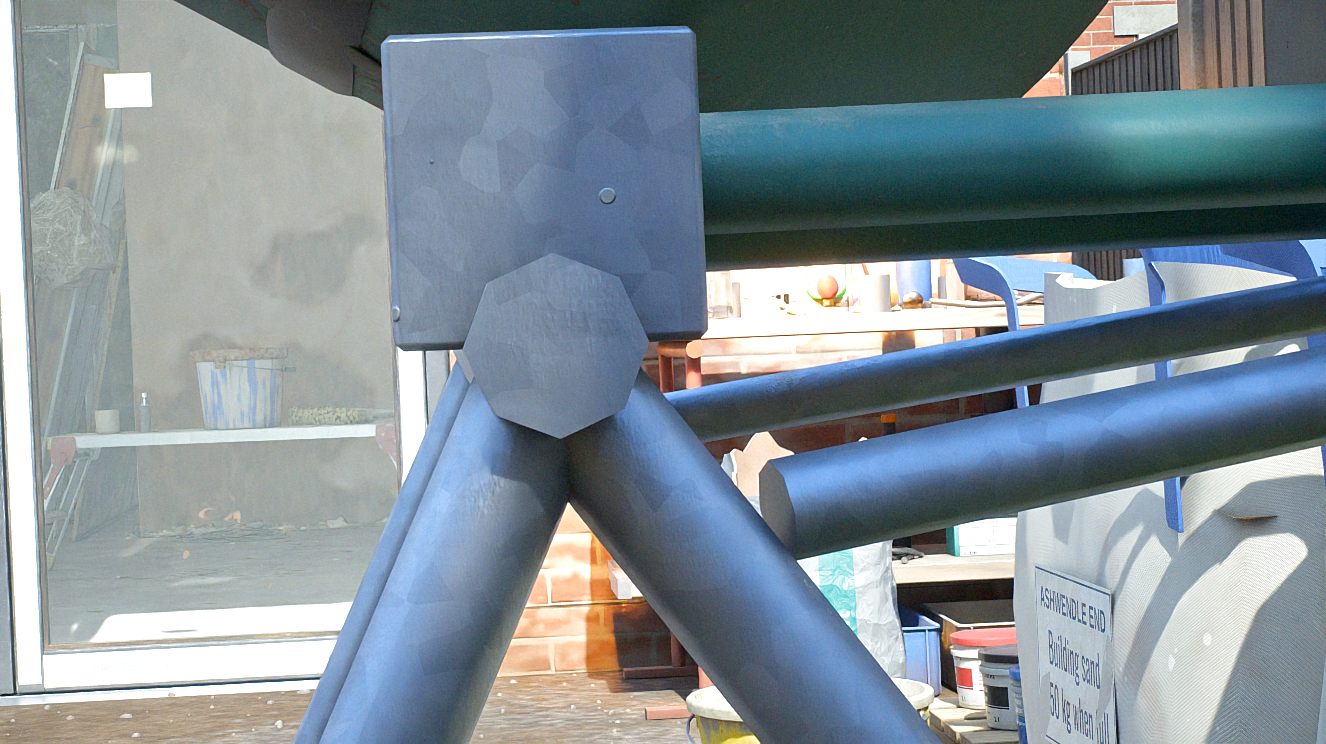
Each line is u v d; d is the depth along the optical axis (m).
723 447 5.747
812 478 0.586
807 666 0.572
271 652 5.722
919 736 0.578
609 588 5.726
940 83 0.788
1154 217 1.086
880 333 5.772
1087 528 2.788
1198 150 0.637
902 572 5.223
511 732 4.894
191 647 5.707
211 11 0.832
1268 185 0.643
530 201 0.576
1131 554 2.598
